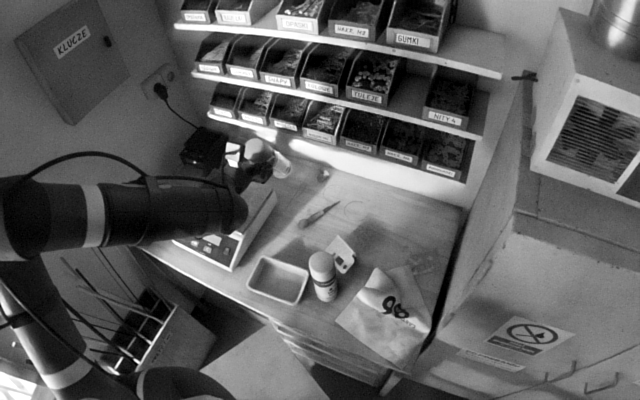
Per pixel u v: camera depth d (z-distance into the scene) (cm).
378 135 91.2
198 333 154.7
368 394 153.1
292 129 96.2
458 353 92.7
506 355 80.1
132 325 135.2
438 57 60.1
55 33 68.5
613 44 38.9
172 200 50.4
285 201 122.5
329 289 92.0
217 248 106.6
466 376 109.6
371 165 120.7
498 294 58.8
